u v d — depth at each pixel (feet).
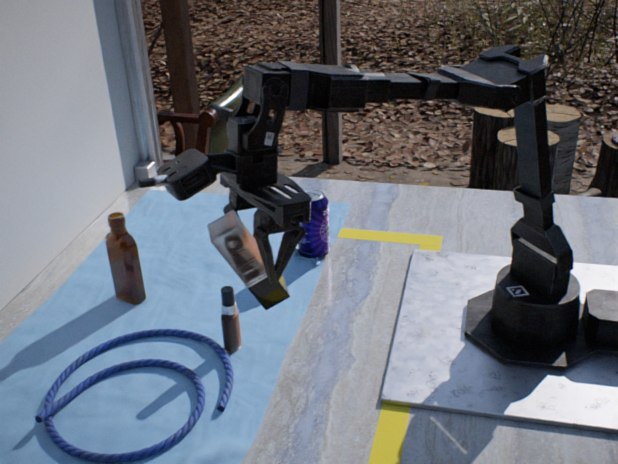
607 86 17.001
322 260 4.397
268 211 2.465
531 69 2.792
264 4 24.597
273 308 3.988
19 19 4.011
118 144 5.224
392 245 4.550
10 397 3.421
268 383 3.448
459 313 3.845
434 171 12.134
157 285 4.229
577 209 4.889
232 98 7.353
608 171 10.411
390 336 3.739
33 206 4.278
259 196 2.429
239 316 3.933
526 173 3.256
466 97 2.758
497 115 10.583
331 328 3.816
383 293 4.086
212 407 3.317
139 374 3.537
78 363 3.581
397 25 21.224
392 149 13.378
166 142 13.675
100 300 4.113
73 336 3.824
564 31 17.569
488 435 3.113
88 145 4.824
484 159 10.961
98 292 4.186
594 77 17.802
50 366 3.613
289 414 3.264
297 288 4.154
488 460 2.991
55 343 3.776
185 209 5.075
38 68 4.217
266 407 3.305
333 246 4.564
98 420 3.267
